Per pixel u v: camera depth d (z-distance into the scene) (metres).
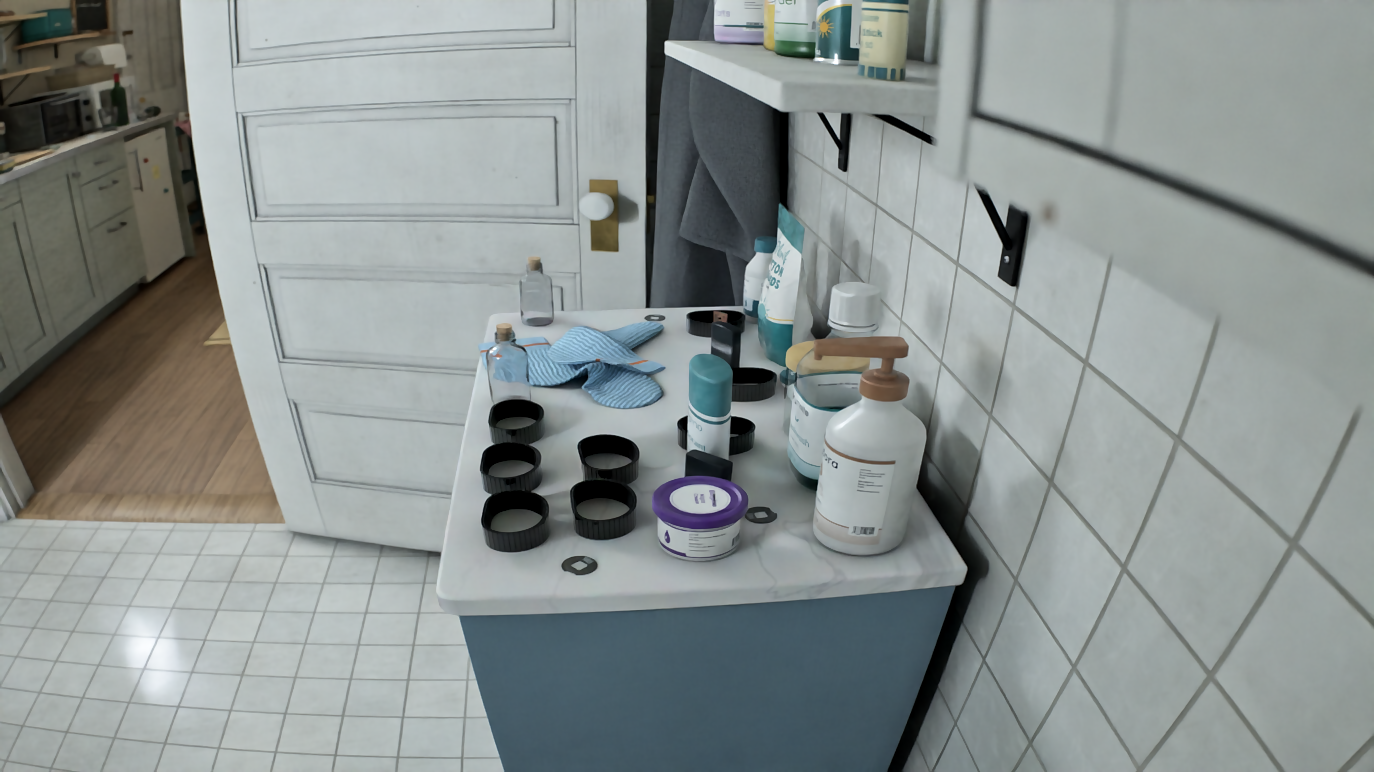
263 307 1.619
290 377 1.700
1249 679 0.356
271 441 1.800
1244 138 0.104
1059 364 0.561
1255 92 0.099
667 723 0.737
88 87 3.193
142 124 3.378
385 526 1.881
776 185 1.262
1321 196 0.091
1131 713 0.457
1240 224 0.106
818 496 0.670
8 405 2.528
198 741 1.311
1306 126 0.091
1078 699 0.522
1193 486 0.418
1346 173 0.085
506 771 0.761
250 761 1.285
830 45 0.601
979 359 0.687
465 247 1.496
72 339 3.040
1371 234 0.083
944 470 0.768
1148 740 0.434
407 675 1.540
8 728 1.241
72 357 2.923
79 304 2.994
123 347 3.016
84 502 2.002
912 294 0.826
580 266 1.488
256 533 1.949
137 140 3.431
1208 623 0.396
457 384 1.649
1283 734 0.322
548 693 0.698
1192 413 0.419
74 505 1.984
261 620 1.655
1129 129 0.132
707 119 1.198
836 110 0.455
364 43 1.326
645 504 0.736
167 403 2.580
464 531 0.692
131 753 1.253
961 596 0.729
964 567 0.652
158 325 3.232
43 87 3.336
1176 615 0.425
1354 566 0.296
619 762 0.767
